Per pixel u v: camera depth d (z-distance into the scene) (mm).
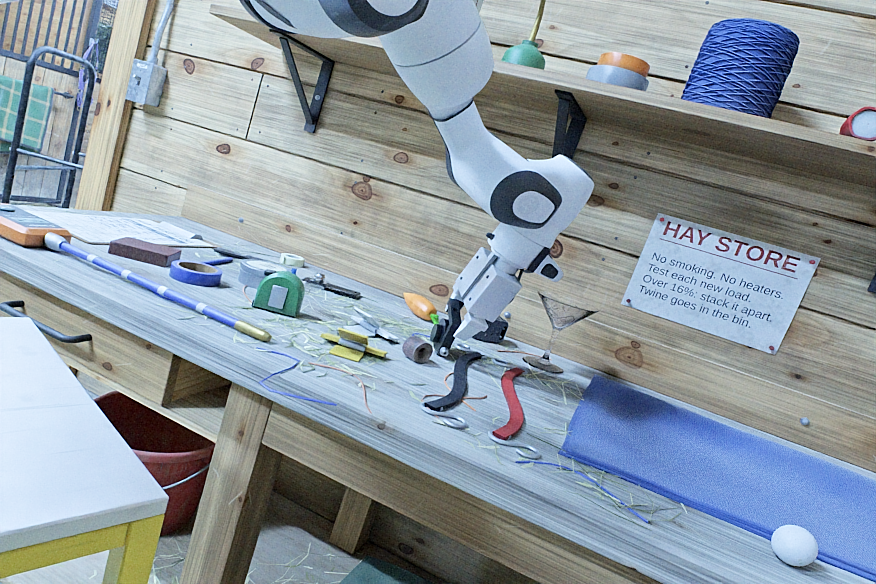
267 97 1447
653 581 600
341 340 849
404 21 489
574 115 1142
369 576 1249
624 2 1132
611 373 1180
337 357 817
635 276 1166
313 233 1405
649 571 561
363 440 664
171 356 812
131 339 837
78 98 4650
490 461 631
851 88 1010
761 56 896
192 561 831
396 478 699
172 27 1538
